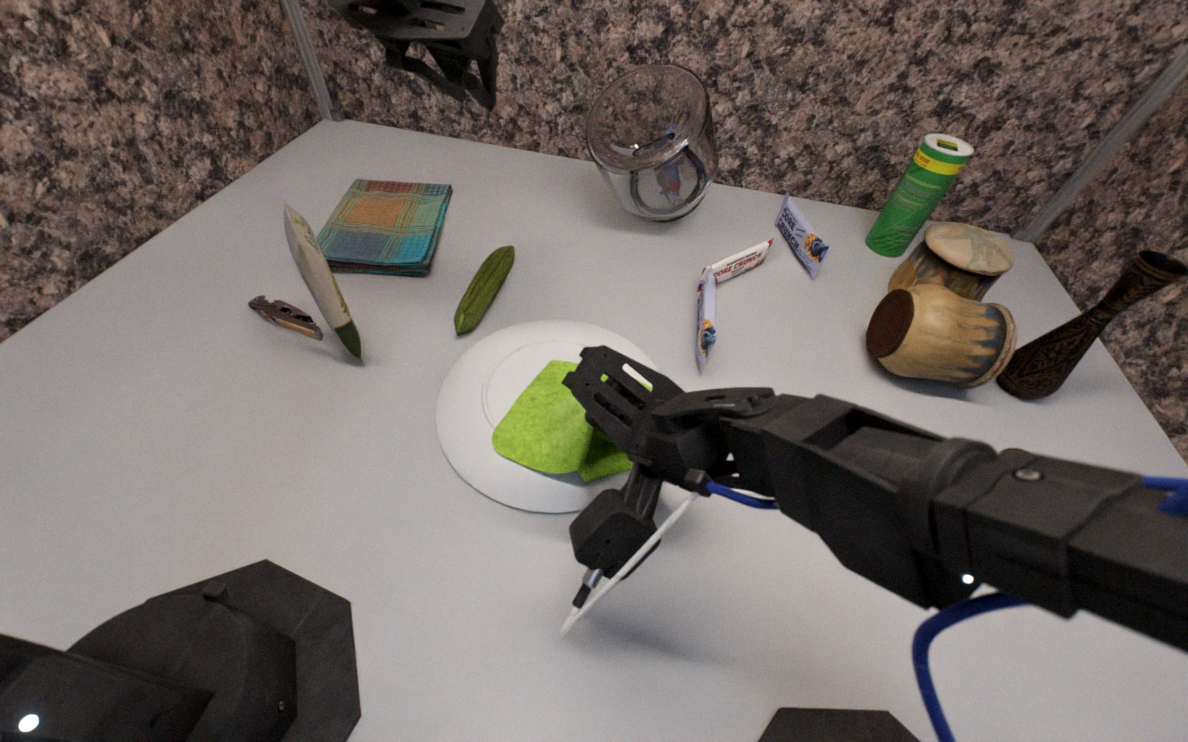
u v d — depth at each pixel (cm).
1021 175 80.3
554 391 52.9
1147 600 11.6
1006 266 59.4
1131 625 12.1
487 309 64.1
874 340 61.7
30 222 54.8
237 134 78.1
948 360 54.6
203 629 30.9
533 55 81.3
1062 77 69.7
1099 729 38.3
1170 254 62.9
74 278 60.0
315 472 47.2
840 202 89.6
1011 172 80.2
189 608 31.6
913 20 68.2
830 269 76.2
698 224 81.7
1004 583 14.5
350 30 84.1
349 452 48.9
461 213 78.3
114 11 58.6
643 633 40.2
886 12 68.1
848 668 39.7
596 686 37.5
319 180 81.3
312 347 57.5
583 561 30.4
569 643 39.3
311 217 74.3
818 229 83.7
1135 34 64.8
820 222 85.2
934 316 53.8
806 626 41.5
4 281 53.6
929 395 60.3
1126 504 13.7
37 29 52.1
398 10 35.7
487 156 91.3
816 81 76.0
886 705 38.2
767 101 79.5
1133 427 59.5
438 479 47.7
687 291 69.8
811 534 47.0
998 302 74.0
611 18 75.2
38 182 54.8
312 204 76.6
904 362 56.6
